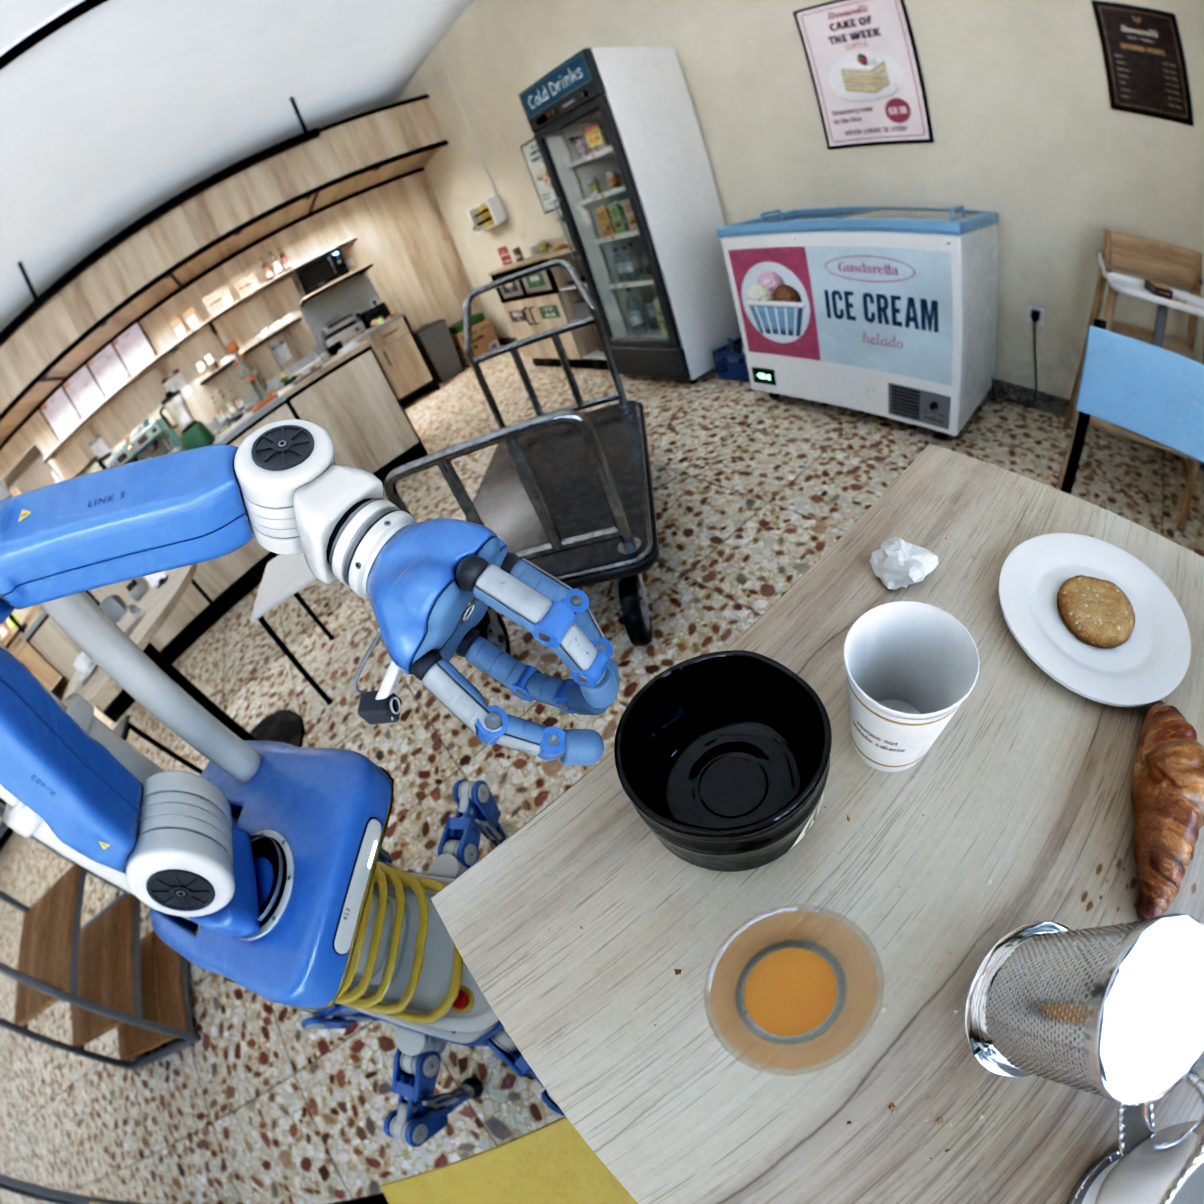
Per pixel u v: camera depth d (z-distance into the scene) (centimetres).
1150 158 59.9
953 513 42.9
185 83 115.2
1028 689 28.6
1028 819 22.9
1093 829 20.3
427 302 464.0
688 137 189.9
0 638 260.2
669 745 33.4
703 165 203.5
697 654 135.5
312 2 111.7
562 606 25.5
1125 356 45.1
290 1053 76.2
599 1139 17.6
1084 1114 9.3
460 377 469.6
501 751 131.1
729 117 176.7
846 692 34.1
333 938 37.7
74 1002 48.2
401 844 117.2
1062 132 80.6
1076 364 140.7
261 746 57.2
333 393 258.2
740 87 158.7
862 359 170.3
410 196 391.7
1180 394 39.5
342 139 272.2
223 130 196.3
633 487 149.3
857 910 23.6
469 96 267.3
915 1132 13.3
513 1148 33.1
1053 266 122.7
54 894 70.1
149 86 94.7
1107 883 17.7
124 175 155.9
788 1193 12.9
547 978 25.7
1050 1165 8.1
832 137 151.6
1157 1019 6.4
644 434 176.1
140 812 30.3
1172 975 7.1
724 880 27.6
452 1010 60.8
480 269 450.0
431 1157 57.2
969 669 23.5
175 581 111.7
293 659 151.7
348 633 195.3
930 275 124.9
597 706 28.2
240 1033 80.0
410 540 26.3
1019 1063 11.0
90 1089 54.7
